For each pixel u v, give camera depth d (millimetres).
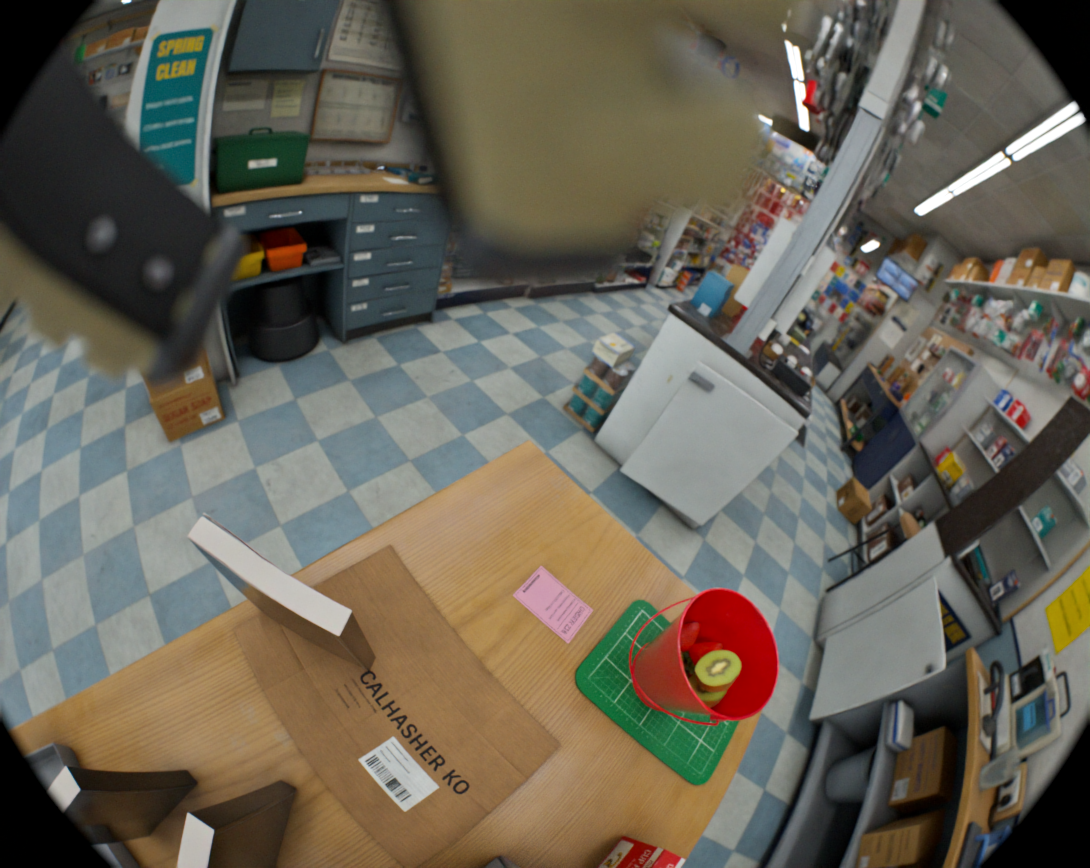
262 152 865
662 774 309
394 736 272
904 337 3570
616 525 594
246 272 1169
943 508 1595
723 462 1413
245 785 158
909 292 3208
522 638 410
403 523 468
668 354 1501
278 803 140
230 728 196
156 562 716
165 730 145
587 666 403
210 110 542
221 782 144
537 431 1861
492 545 493
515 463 618
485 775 270
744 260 6667
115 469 794
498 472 592
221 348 1249
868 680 843
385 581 398
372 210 1418
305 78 931
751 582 1582
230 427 1204
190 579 758
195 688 203
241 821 79
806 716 1060
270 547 979
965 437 1682
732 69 2624
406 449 1496
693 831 245
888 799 408
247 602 306
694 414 1382
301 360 1627
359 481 1303
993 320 1664
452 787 249
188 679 205
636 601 495
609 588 502
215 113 738
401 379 1790
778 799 746
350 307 1708
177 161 603
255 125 935
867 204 4052
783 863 455
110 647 424
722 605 400
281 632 301
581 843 227
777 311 1179
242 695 231
